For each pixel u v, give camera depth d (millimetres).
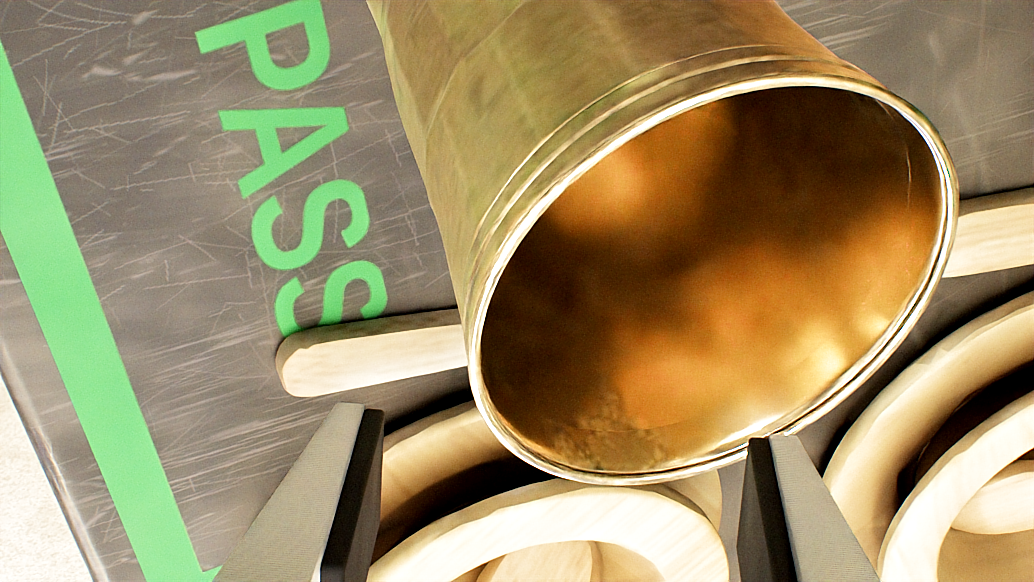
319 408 467
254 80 397
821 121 329
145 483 463
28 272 409
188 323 434
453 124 307
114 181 401
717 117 356
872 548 568
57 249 407
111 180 401
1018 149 493
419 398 477
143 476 461
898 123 300
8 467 1715
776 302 338
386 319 452
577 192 363
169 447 458
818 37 443
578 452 320
